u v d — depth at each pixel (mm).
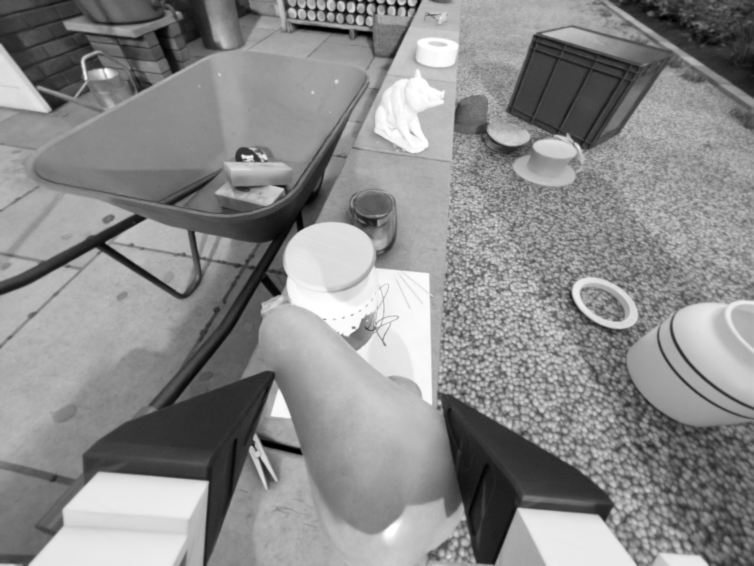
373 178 664
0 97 1862
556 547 66
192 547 63
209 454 68
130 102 816
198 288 1125
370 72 2611
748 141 1881
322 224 343
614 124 1719
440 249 537
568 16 3939
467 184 1456
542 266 1141
